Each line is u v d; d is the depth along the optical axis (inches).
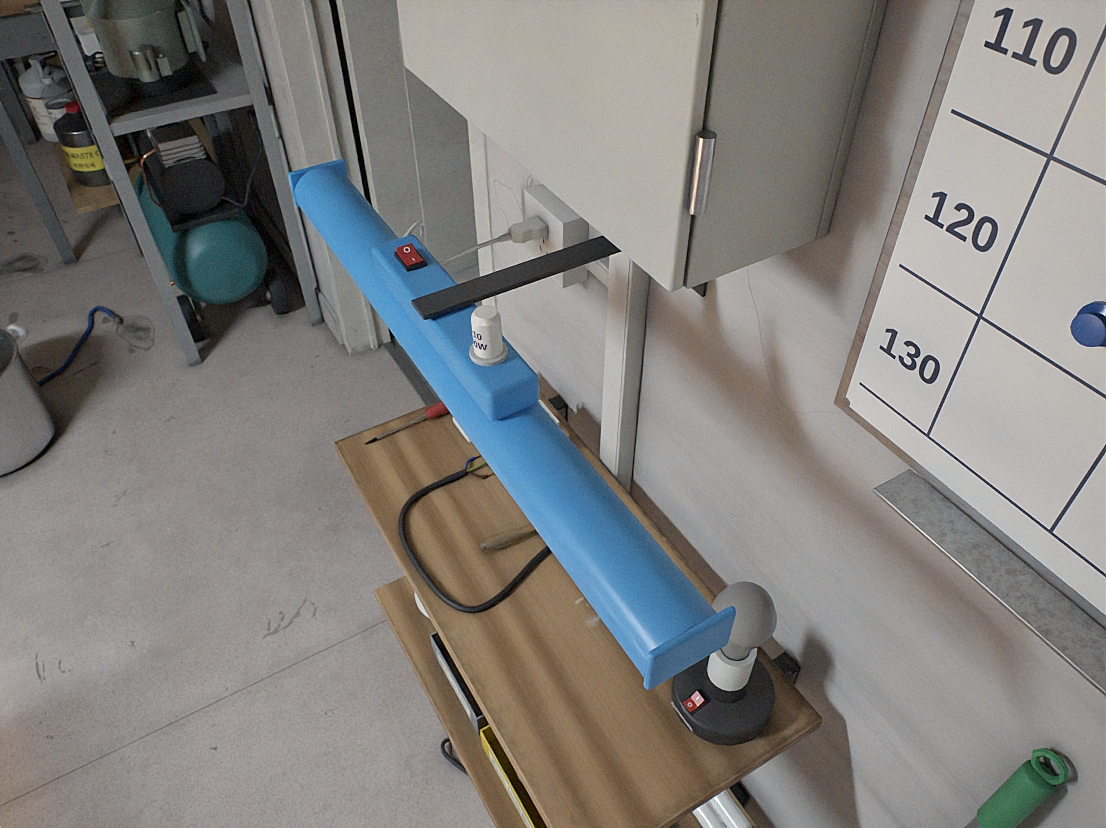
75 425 88.93
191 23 78.23
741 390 31.19
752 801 44.10
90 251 112.47
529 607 36.16
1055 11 16.34
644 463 40.56
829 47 19.87
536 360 47.83
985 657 25.19
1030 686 24.04
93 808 60.86
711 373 32.54
